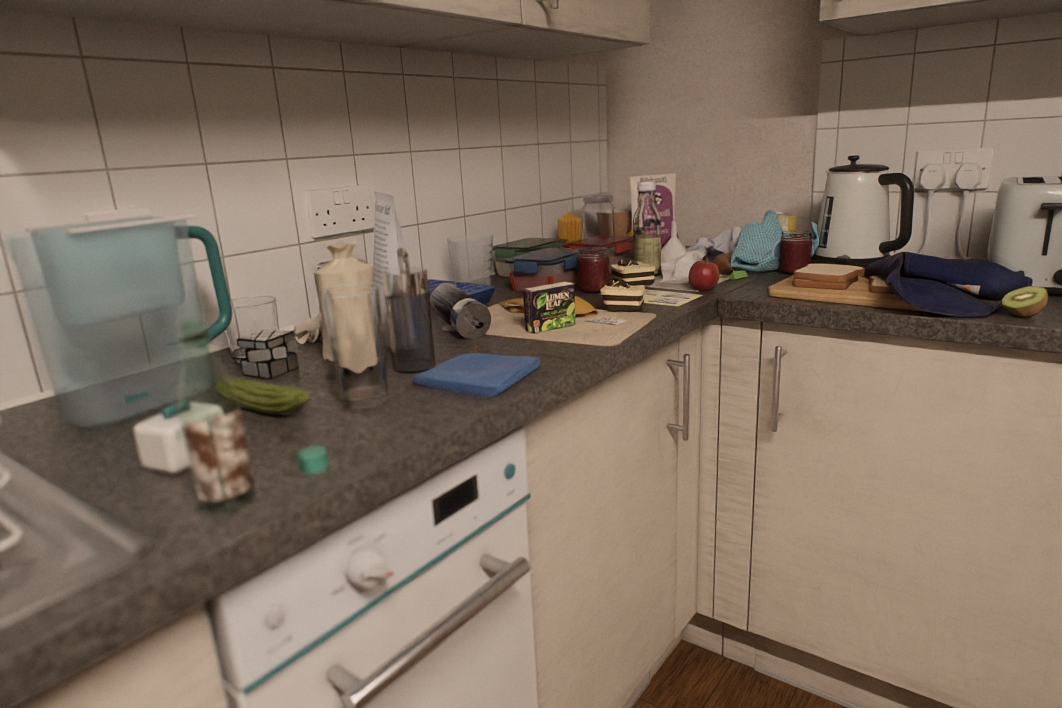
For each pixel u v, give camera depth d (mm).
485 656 952
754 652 1632
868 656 1394
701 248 1801
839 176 1494
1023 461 1142
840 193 1495
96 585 537
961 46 1503
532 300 1144
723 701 1557
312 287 1317
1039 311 1095
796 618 1468
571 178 1945
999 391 1135
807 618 1453
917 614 1313
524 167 1773
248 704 656
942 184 1572
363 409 873
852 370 1265
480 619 931
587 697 1239
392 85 1403
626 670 1356
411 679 837
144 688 586
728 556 1528
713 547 1545
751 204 1868
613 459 1194
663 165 1988
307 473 707
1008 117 1487
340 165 1330
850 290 1290
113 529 610
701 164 1921
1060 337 1047
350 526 720
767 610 1505
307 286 1308
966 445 1186
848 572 1372
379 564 728
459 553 877
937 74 1541
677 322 1230
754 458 1429
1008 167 1510
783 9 1697
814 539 1397
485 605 833
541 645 1089
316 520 655
